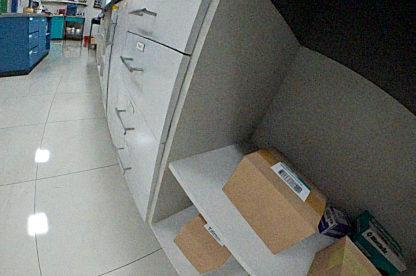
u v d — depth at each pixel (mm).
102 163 860
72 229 482
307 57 422
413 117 187
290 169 319
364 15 107
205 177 378
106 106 1012
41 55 1598
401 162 221
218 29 226
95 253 455
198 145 417
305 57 428
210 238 453
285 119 522
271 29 298
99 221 580
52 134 830
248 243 257
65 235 443
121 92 598
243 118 486
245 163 300
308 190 272
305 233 197
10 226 301
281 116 533
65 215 512
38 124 822
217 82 308
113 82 747
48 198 520
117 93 668
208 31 218
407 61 99
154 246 596
